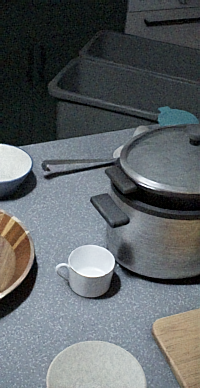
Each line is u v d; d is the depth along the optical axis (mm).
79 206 1355
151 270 1161
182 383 987
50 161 1389
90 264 1192
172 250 1125
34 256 1213
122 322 1098
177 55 2266
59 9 2656
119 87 2094
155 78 2035
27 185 1399
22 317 1085
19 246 1188
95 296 1137
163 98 2066
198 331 1073
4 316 1083
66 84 2025
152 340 1071
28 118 2915
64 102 1914
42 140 3028
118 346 964
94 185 1424
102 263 1181
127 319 1105
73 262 1164
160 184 1061
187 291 1176
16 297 1121
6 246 1209
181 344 1046
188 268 1162
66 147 1543
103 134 1611
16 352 1023
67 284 1160
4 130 2906
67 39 2752
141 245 1131
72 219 1317
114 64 2066
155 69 2324
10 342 1038
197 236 1110
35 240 1251
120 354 962
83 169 1472
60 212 1332
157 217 1079
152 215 1079
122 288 1166
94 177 1450
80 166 1481
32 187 1395
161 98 2068
